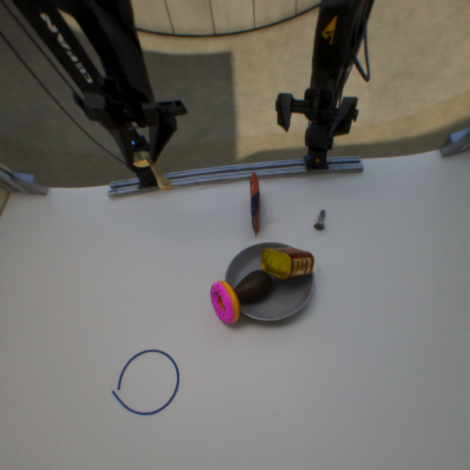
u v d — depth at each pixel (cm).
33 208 85.4
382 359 59.2
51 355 64.3
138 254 75.2
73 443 55.8
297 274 59.8
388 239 72.2
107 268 74.0
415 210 76.0
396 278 67.2
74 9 37.9
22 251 78.4
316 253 71.6
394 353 59.6
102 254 76.2
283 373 59.3
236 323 64.8
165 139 45.5
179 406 57.8
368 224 74.6
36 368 63.2
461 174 80.3
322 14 45.7
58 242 79.4
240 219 78.0
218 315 63.2
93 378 61.3
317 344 61.5
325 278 68.4
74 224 82.1
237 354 61.7
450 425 52.8
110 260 75.1
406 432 52.7
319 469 51.2
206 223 78.2
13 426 58.4
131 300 69.2
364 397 56.2
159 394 59.1
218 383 59.3
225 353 62.0
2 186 86.8
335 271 69.1
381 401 55.6
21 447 56.7
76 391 60.2
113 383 60.6
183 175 85.1
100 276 73.1
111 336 65.4
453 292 64.7
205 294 68.6
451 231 72.2
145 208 82.5
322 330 62.8
